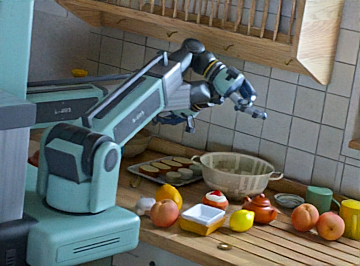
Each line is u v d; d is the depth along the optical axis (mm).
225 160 2995
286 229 2690
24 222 1961
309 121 2940
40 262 1939
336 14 2784
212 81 2386
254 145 3072
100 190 2044
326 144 2917
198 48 2388
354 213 2663
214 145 3166
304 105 2942
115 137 2124
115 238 2061
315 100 2916
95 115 2123
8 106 1855
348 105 2856
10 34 2024
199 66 2382
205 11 3054
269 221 2694
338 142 2891
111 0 3184
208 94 2571
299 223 2657
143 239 2561
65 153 2011
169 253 2545
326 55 2800
